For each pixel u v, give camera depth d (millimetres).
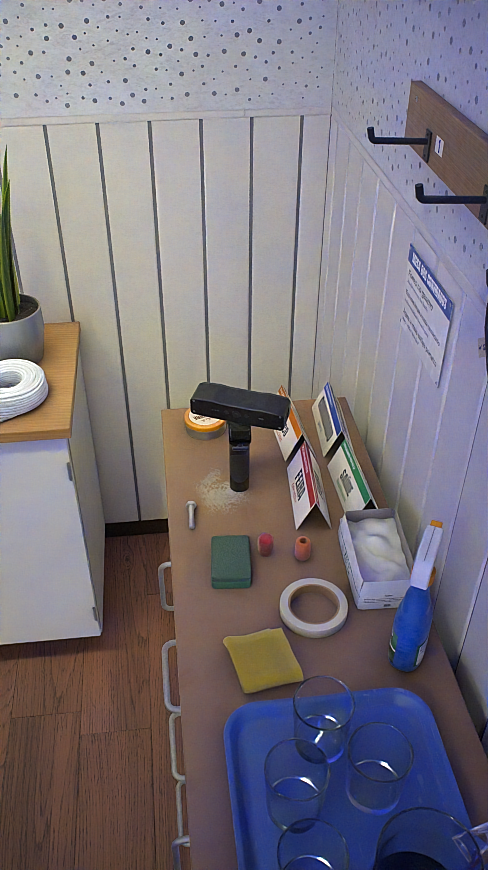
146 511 2457
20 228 1854
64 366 1842
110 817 1792
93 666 2121
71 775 1873
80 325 2030
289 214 1911
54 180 1796
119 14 1604
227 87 1716
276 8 1631
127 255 1927
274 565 1313
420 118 1147
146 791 1842
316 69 1715
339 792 997
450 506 1197
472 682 1155
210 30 1642
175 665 2124
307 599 1254
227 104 1738
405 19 1244
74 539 1864
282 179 1855
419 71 1197
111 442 2275
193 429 1572
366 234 1555
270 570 1304
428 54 1154
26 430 1645
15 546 1855
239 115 1753
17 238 1868
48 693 2054
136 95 1704
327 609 1238
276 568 1308
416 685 1127
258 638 1167
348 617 1225
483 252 1015
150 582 2360
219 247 1943
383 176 1413
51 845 1742
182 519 1402
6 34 1601
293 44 1678
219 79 1704
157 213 1873
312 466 1442
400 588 1214
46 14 1588
